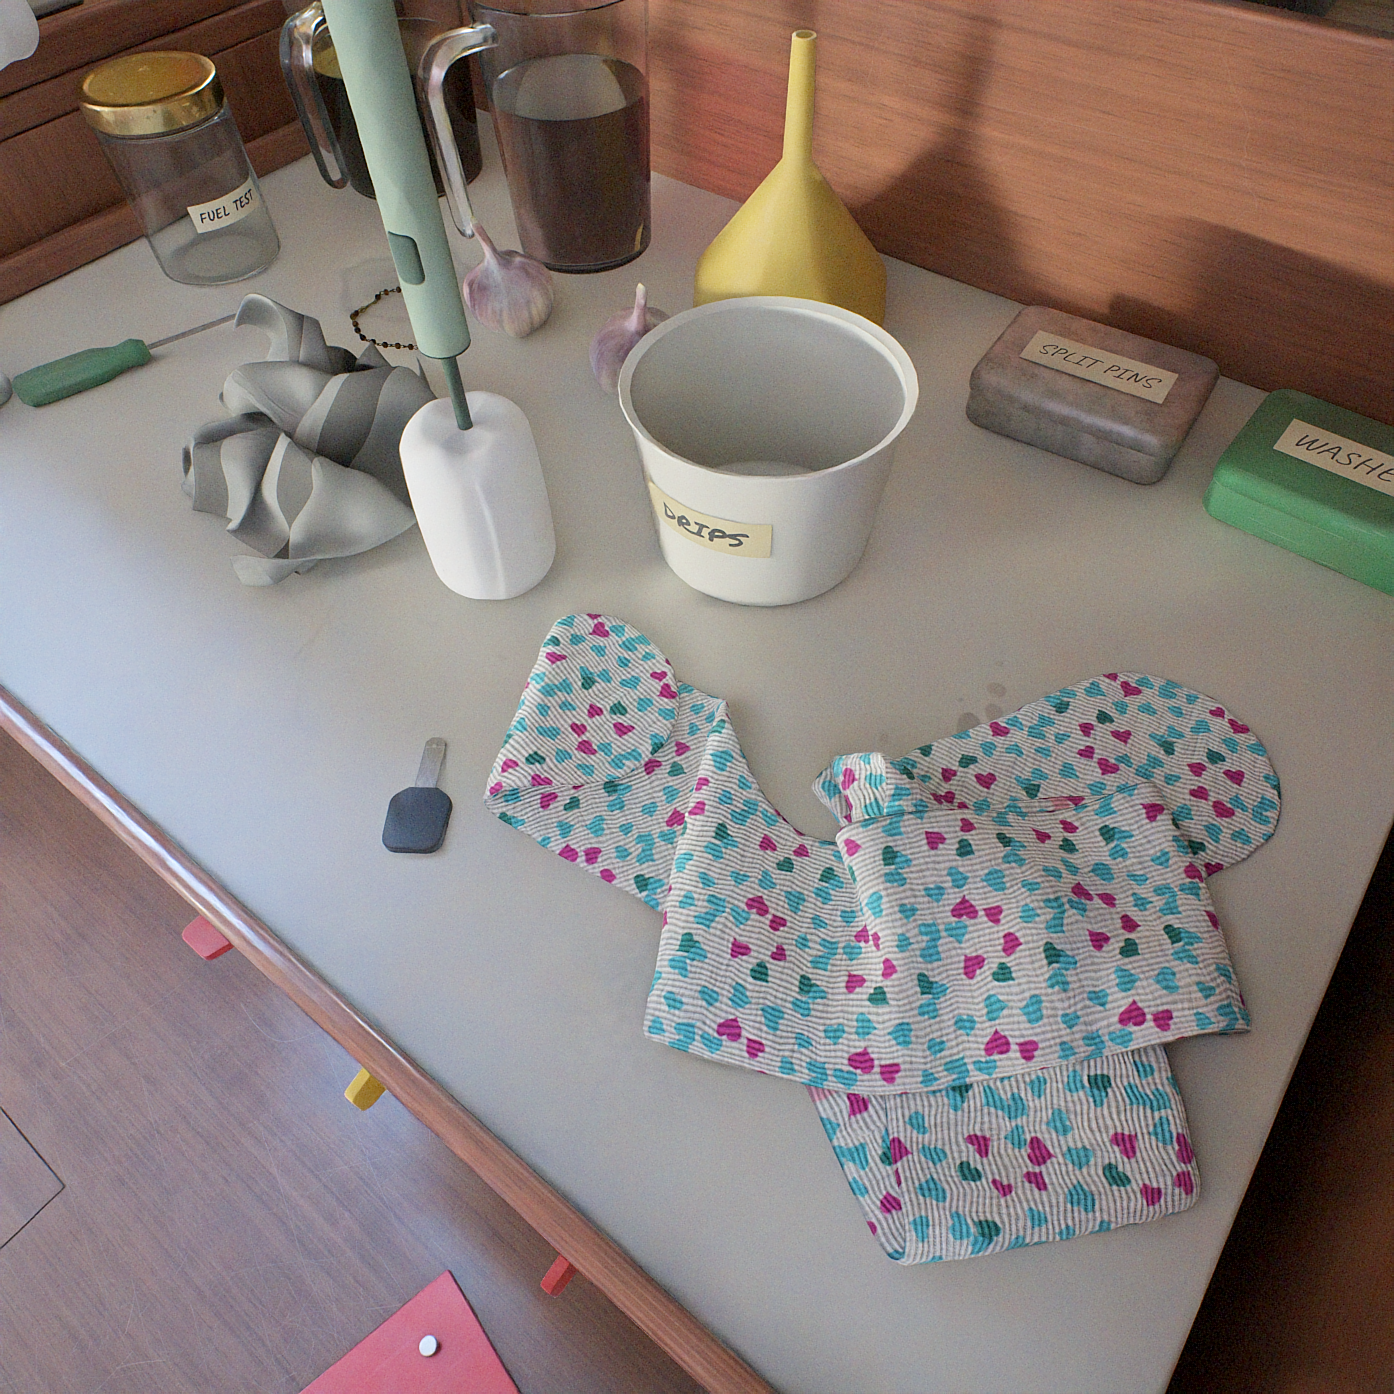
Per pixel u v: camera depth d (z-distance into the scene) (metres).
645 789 0.398
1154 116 0.491
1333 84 0.439
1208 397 0.510
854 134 0.596
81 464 0.534
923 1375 0.283
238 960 1.263
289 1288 1.044
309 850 0.390
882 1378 0.283
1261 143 0.470
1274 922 0.362
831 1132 0.320
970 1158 0.309
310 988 0.337
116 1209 1.093
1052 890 0.344
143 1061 1.189
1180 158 0.496
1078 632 0.447
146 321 0.615
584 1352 1.004
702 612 0.460
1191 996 0.322
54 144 0.635
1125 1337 0.288
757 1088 0.332
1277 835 0.384
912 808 0.364
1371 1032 0.377
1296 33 0.435
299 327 0.507
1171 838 0.363
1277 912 0.365
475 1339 1.002
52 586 0.479
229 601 0.471
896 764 0.374
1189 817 0.384
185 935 0.764
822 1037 0.334
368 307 0.615
